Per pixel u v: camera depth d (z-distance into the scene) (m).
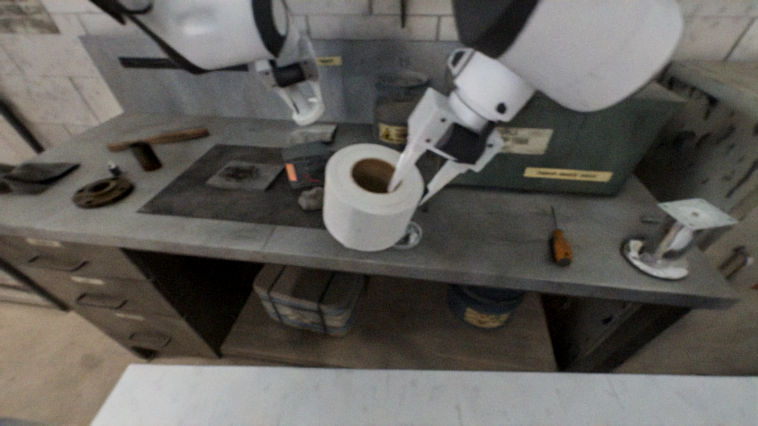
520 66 0.235
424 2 0.850
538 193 0.758
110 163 0.829
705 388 0.458
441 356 1.124
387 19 0.890
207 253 0.658
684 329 0.914
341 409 0.443
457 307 1.201
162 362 1.357
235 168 0.840
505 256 0.602
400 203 0.441
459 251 0.614
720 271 0.738
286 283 1.105
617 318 0.975
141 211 0.718
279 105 1.085
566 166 0.690
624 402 0.445
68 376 1.316
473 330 1.199
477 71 0.323
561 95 0.254
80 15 1.006
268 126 1.078
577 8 0.190
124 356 1.379
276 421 0.433
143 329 1.072
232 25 0.403
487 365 1.097
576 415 0.433
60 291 0.950
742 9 0.766
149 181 0.822
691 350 0.984
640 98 0.575
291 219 0.689
